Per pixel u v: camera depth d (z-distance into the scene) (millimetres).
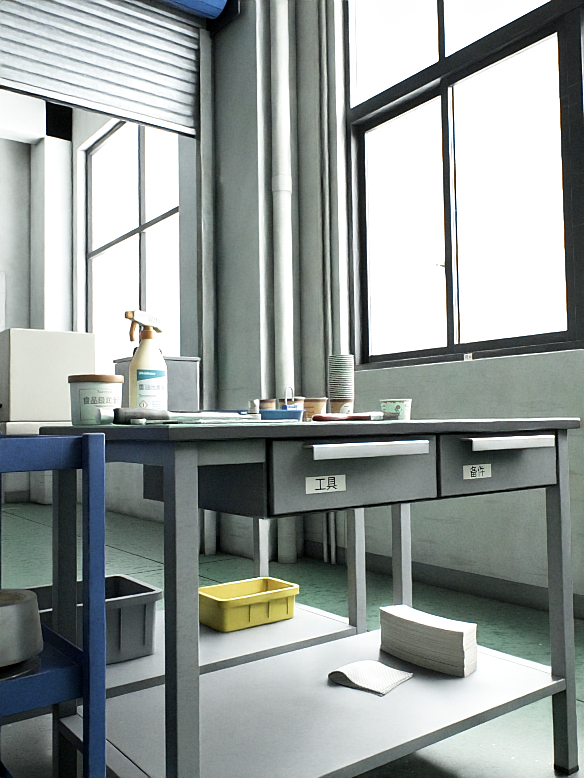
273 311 4319
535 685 1611
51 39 4054
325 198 4218
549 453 1654
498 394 3249
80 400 1469
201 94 4566
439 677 1670
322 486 1246
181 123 4555
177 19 4514
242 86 4456
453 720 1430
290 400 2064
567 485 1691
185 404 1936
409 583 2091
